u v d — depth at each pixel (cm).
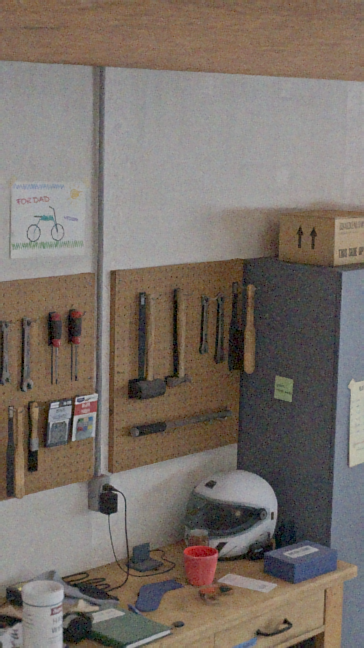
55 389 373.7
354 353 411.2
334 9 166.3
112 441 394.0
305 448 418.8
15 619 355.4
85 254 378.5
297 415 419.8
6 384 360.2
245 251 430.1
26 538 376.6
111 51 286.4
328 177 457.1
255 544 408.2
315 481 417.3
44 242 366.2
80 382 380.5
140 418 400.8
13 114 352.6
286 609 386.1
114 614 356.0
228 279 422.0
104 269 384.7
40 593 319.8
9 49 287.8
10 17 192.4
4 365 357.2
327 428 411.4
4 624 349.0
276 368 424.1
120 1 161.7
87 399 377.1
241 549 406.5
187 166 404.6
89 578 389.0
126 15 183.9
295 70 374.1
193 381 416.3
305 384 416.0
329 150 455.5
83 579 388.0
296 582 388.3
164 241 401.6
